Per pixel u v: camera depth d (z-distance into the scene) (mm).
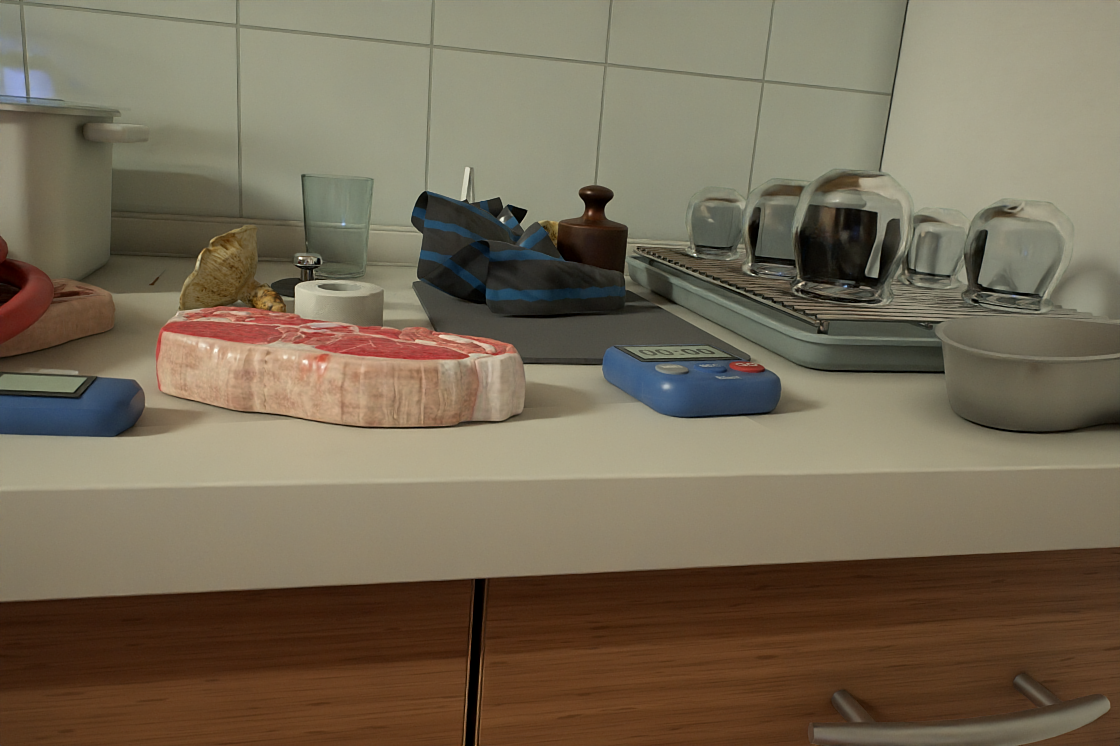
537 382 416
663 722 364
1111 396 407
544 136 755
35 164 495
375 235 737
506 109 741
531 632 338
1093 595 405
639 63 758
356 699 327
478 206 678
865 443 363
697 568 348
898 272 712
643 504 310
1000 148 692
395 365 329
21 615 289
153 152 685
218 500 273
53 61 652
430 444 321
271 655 314
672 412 376
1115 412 416
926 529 344
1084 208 615
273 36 684
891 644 383
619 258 623
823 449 351
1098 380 393
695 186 800
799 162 819
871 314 499
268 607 309
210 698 313
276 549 282
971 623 392
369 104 714
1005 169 687
